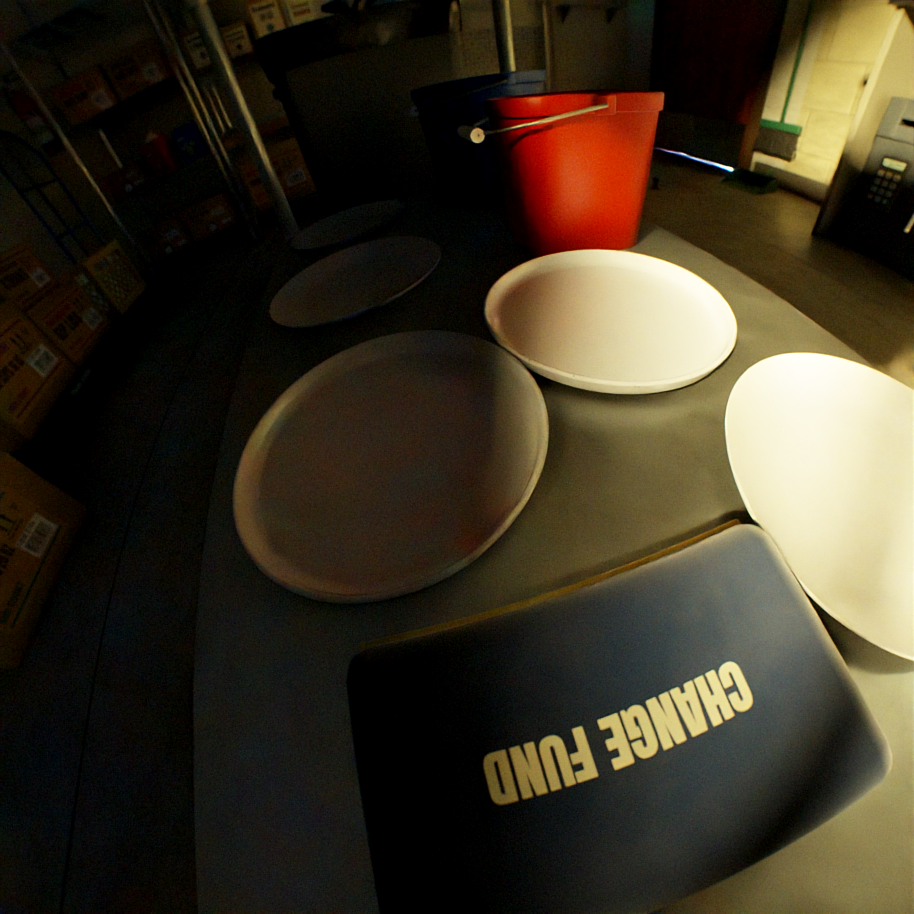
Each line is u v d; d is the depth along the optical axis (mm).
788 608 141
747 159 1521
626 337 336
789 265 891
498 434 285
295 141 1573
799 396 259
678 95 1706
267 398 379
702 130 1697
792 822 90
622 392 287
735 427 239
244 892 122
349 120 724
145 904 246
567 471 264
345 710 185
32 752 356
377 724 143
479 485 259
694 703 127
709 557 166
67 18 807
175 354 1119
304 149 747
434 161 649
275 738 176
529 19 1561
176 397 921
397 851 109
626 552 220
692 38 1396
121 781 337
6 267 725
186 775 347
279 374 405
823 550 183
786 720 113
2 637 430
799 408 253
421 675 155
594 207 415
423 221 672
